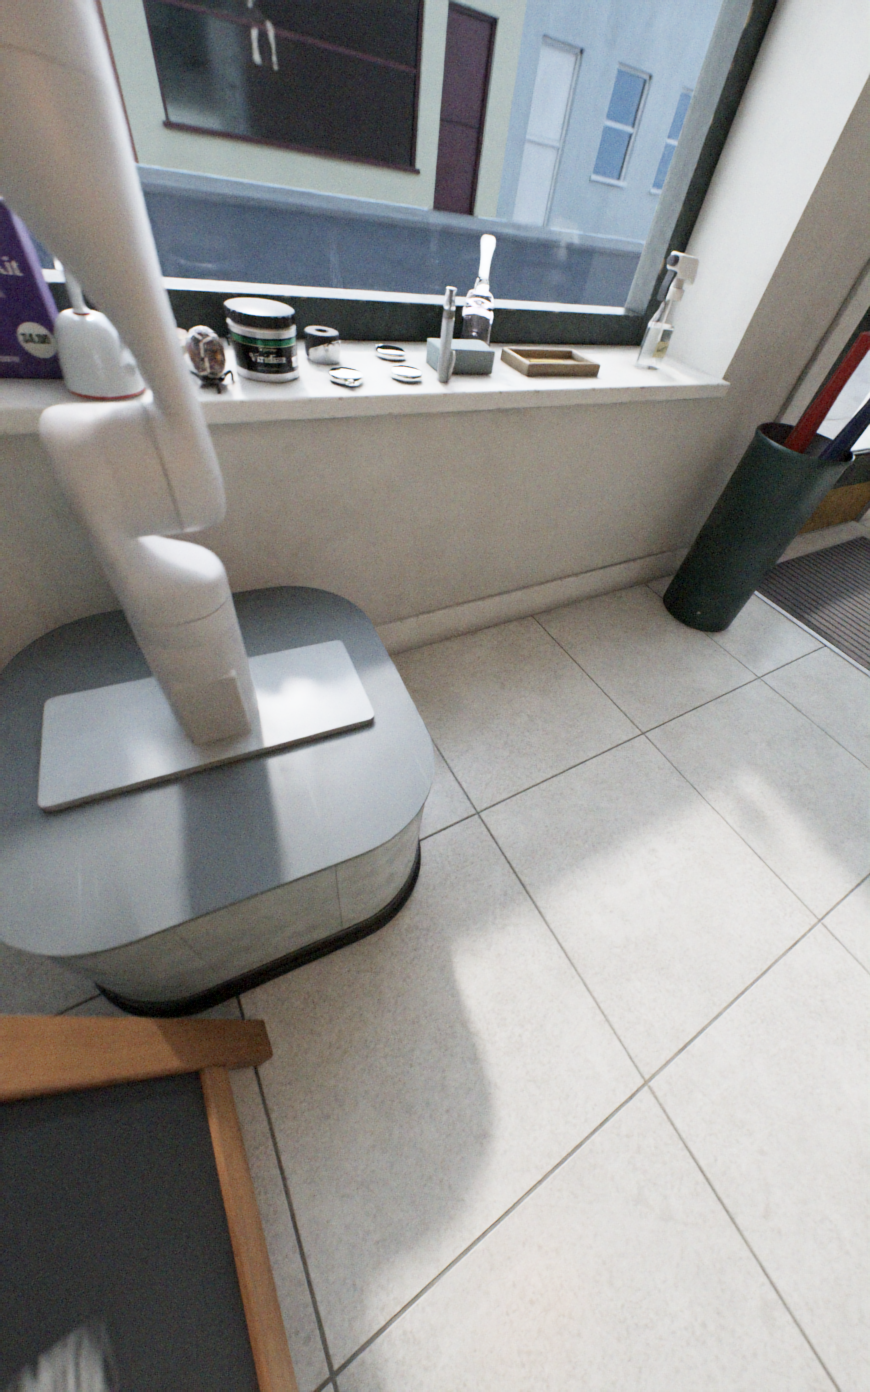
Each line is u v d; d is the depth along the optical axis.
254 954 0.581
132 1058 0.379
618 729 1.065
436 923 0.744
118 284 0.294
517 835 0.861
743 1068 0.675
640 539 1.319
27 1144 0.280
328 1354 0.470
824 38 0.766
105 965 0.449
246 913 0.485
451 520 0.938
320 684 0.626
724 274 0.980
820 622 1.465
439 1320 0.492
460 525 0.958
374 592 0.968
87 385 0.527
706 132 0.888
